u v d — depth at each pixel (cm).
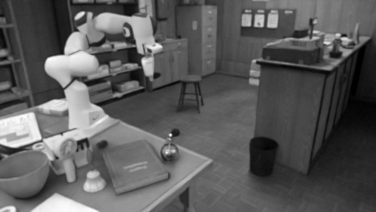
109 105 384.3
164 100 401.5
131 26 125.3
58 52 350.8
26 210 88.3
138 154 114.4
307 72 202.3
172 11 497.0
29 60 324.8
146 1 442.9
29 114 161.0
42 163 101.8
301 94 210.2
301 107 213.2
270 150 235.4
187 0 485.0
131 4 396.1
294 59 207.7
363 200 197.2
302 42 201.3
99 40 157.3
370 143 275.6
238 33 489.9
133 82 422.8
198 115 347.5
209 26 491.4
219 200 200.1
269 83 224.6
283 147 233.8
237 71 514.2
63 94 369.4
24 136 135.2
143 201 92.5
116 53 418.9
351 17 370.1
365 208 189.7
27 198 93.8
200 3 468.1
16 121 152.4
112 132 141.2
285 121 225.5
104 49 369.9
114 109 369.9
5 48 272.5
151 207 89.7
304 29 208.9
